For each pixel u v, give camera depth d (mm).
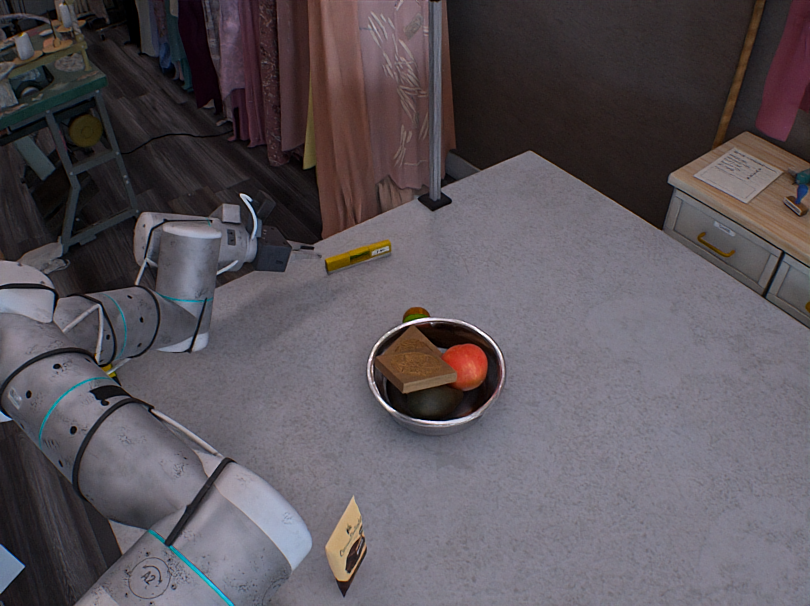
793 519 895
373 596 848
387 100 2357
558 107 2305
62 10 2289
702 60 1725
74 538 1730
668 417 1054
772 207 1420
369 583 863
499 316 1243
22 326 603
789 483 943
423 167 2632
